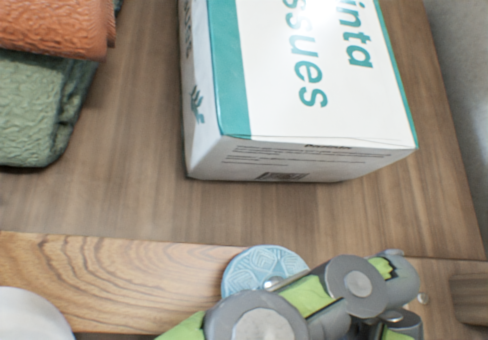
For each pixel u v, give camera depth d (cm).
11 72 18.1
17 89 18.1
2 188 20.0
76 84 20.9
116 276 19.1
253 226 24.0
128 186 22.3
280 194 25.6
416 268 25.1
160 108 25.0
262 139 18.3
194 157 21.2
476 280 23.8
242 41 20.2
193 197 23.4
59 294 18.3
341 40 22.9
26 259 18.7
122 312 18.5
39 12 17.3
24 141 18.7
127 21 26.8
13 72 18.1
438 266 25.8
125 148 23.1
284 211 25.2
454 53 38.9
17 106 18.2
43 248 19.0
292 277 10.1
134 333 18.3
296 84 20.3
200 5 21.7
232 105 18.3
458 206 30.9
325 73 21.4
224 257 20.5
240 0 21.3
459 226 30.0
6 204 19.7
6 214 19.6
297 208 25.6
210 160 20.4
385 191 28.8
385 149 21.0
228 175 23.3
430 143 32.6
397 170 30.1
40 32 17.2
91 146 22.5
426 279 25.1
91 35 18.0
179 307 19.0
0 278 18.1
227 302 8.0
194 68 22.1
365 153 21.3
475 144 35.0
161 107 25.1
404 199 29.2
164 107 25.1
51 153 19.9
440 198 30.5
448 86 38.9
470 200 31.6
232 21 20.5
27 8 17.1
